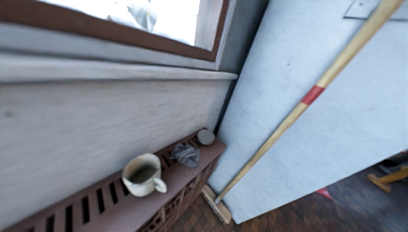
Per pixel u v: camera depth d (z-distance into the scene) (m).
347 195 1.180
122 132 0.210
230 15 0.244
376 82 0.211
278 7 0.285
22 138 0.120
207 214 0.751
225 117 0.542
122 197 0.217
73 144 0.161
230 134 0.550
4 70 0.082
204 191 0.797
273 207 0.484
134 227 0.186
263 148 0.372
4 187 0.130
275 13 0.293
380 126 0.221
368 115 0.229
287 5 0.272
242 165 0.551
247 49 0.404
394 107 0.203
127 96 0.181
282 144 0.380
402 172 1.307
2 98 0.098
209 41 0.265
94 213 0.188
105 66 0.126
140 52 0.159
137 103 0.200
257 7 0.312
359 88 0.228
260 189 0.510
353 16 0.206
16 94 0.103
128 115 0.200
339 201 1.090
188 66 0.237
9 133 0.112
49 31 0.101
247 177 0.549
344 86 0.243
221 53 0.295
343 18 0.217
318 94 0.237
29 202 0.158
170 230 0.642
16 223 0.157
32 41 0.094
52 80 0.115
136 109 0.205
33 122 0.120
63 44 0.107
